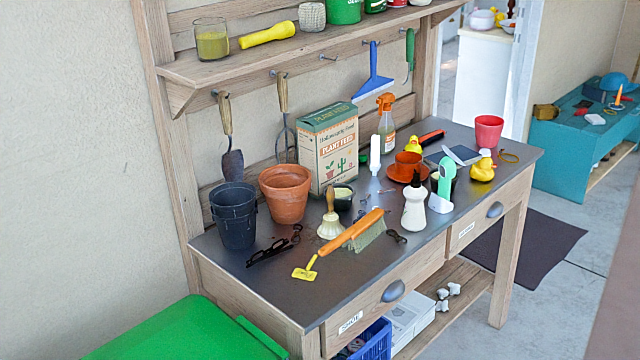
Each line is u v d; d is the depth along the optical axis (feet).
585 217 10.162
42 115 3.955
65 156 4.180
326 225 4.993
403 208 5.411
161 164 4.833
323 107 5.586
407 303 6.871
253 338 4.007
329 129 5.346
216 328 4.055
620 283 2.043
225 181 5.122
